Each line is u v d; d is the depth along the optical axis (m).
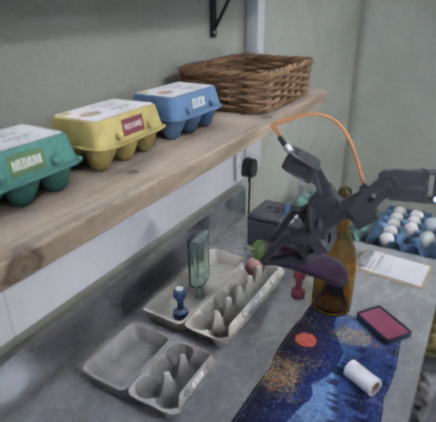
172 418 0.762
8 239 0.445
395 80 2.278
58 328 0.836
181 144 0.727
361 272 1.158
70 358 0.882
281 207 1.267
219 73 0.891
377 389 0.801
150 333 0.914
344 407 0.778
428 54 2.162
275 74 0.878
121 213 0.536
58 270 0.731
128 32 0.862
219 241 1.312
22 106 0.696
